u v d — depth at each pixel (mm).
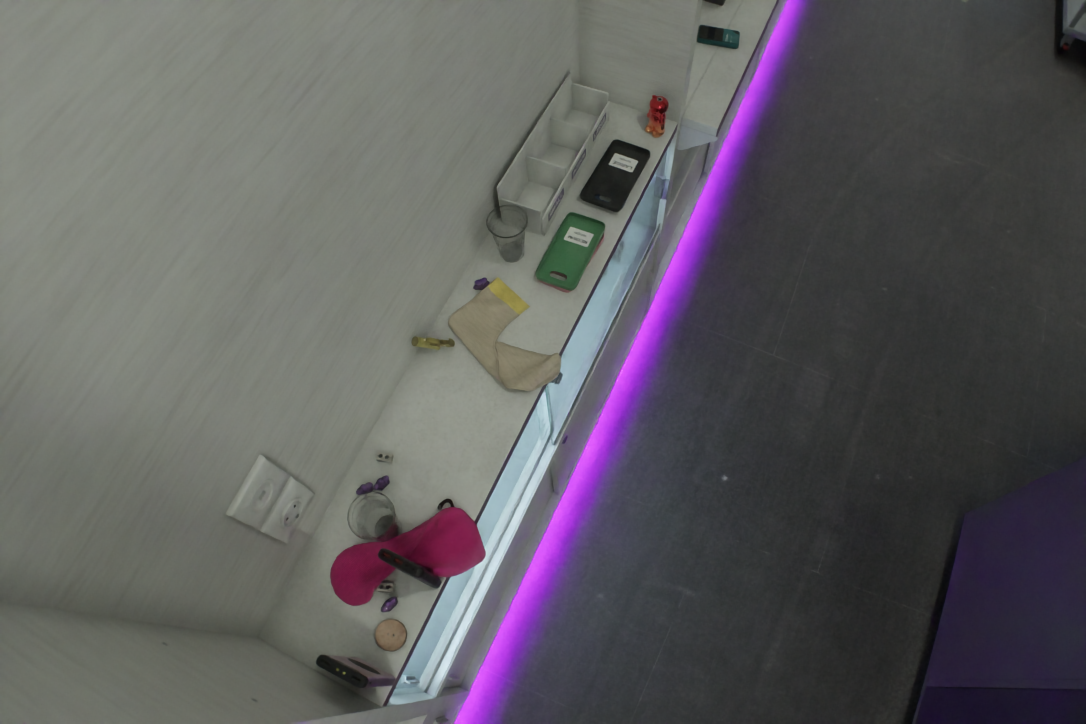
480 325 1162
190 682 561
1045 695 1140
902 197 2436
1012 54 2823
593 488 1979
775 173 2474
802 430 2050
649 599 1844
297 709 666
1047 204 2439
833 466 2000
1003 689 1281
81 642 499
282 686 732
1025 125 2623
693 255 2314
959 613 1616
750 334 2188
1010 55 2819
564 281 1187
